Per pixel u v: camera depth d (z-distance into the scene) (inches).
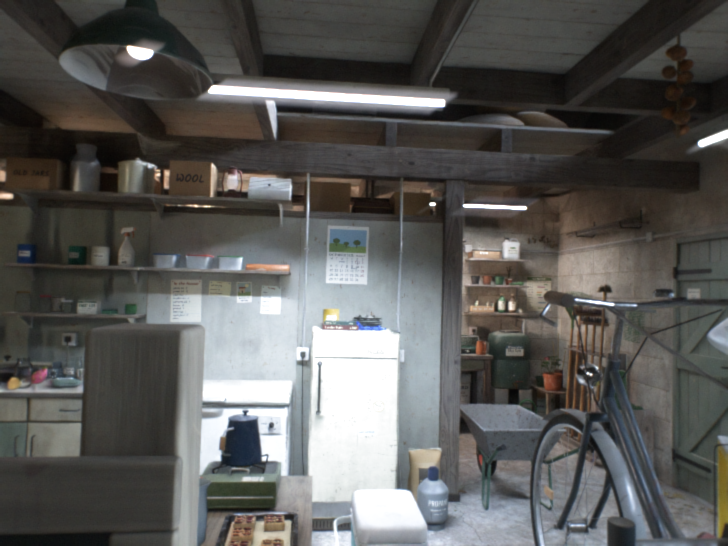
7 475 7.94
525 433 152.77
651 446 188.03
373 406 139.10
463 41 110.12
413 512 74.34
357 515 73.19
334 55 118.17
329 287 161.02
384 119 162.27
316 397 137.84
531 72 123.69
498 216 265.29
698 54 113.40
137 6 46.12
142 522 8.09
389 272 162.85
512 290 264.72
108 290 155.11
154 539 8.10
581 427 67.99
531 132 169.32
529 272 265.83
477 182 167.17
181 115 161.88
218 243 158.42
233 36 94.55
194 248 157.73
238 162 157.74
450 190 163.79
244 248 159.07
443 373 161.75
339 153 160.60
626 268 209.07
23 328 152.64
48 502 7.98
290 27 106.22
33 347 152.72
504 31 105.55
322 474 137.35
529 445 154.66
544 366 243.35
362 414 138.79
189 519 9.77
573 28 103.76
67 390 132.93
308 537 65.94
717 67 119.49
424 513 140.72
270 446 133.90
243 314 158.42
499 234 265.04
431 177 162.97
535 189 227.36
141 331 9.02
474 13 99.11
